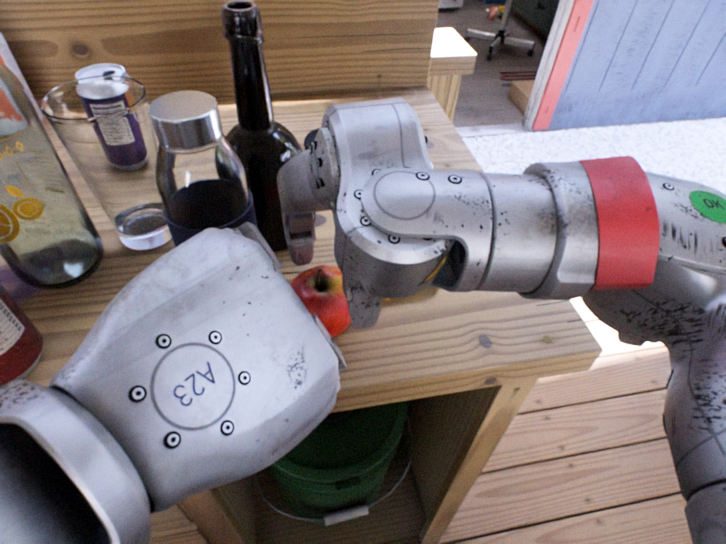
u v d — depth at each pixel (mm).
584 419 1354
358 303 315
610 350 1531
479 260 196
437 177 200
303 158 287
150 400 129
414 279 207
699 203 199
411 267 195
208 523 654
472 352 422
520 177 208
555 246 197
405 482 1109
